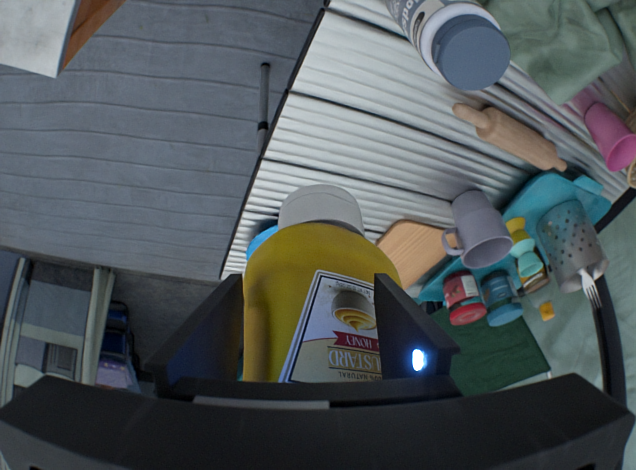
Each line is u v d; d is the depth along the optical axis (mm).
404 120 408
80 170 1269
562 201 562
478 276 755
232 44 978
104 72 956
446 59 201
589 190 507
